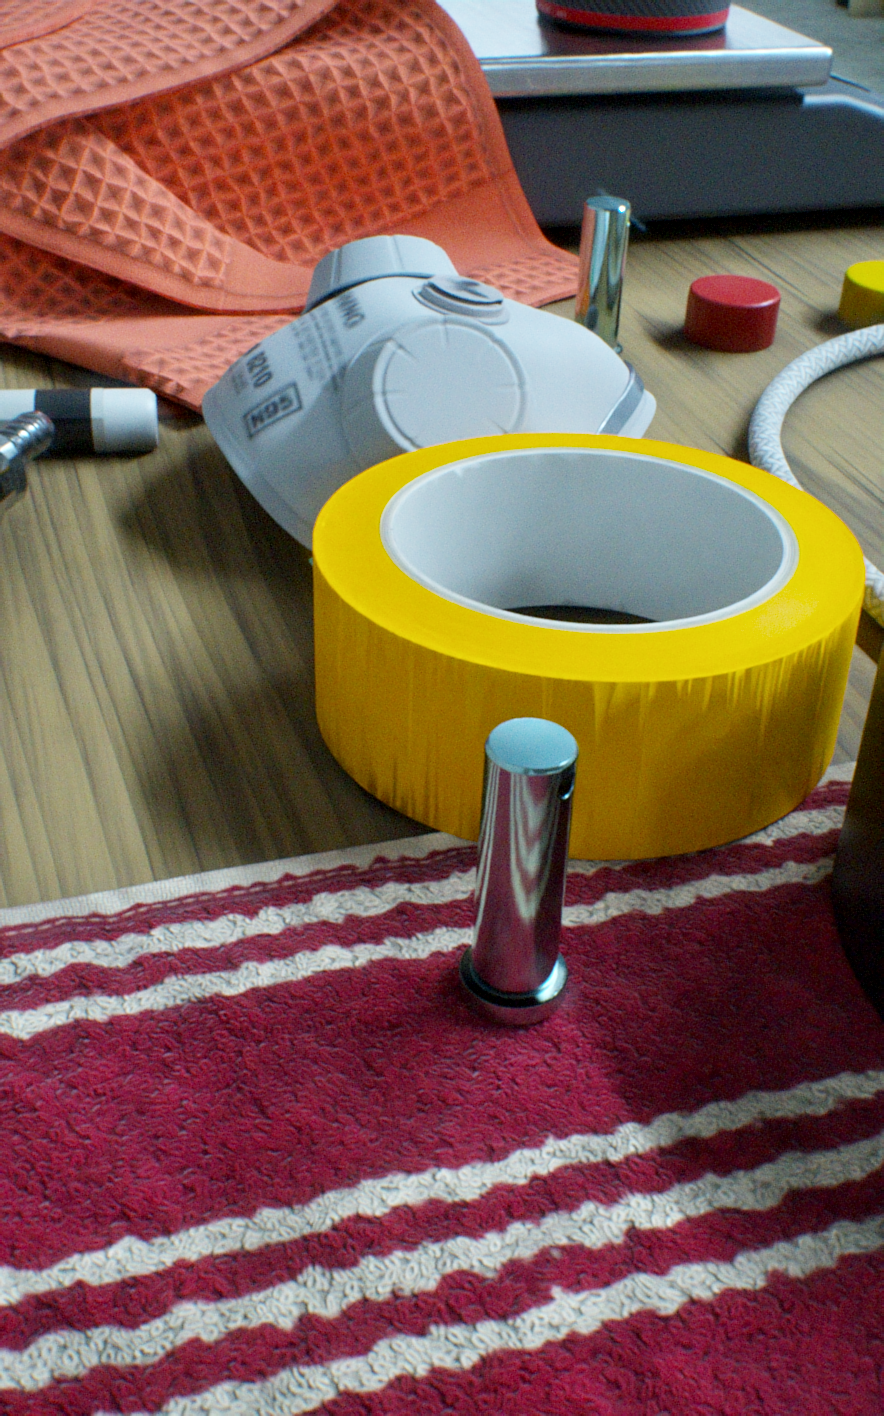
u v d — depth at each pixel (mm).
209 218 532
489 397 364
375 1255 219
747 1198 229
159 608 366
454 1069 247
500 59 539
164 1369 203
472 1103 241
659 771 280
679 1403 202
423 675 281
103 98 488
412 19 531
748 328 507
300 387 378
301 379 379
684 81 561
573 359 397
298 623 363
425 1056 249
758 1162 234
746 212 603
